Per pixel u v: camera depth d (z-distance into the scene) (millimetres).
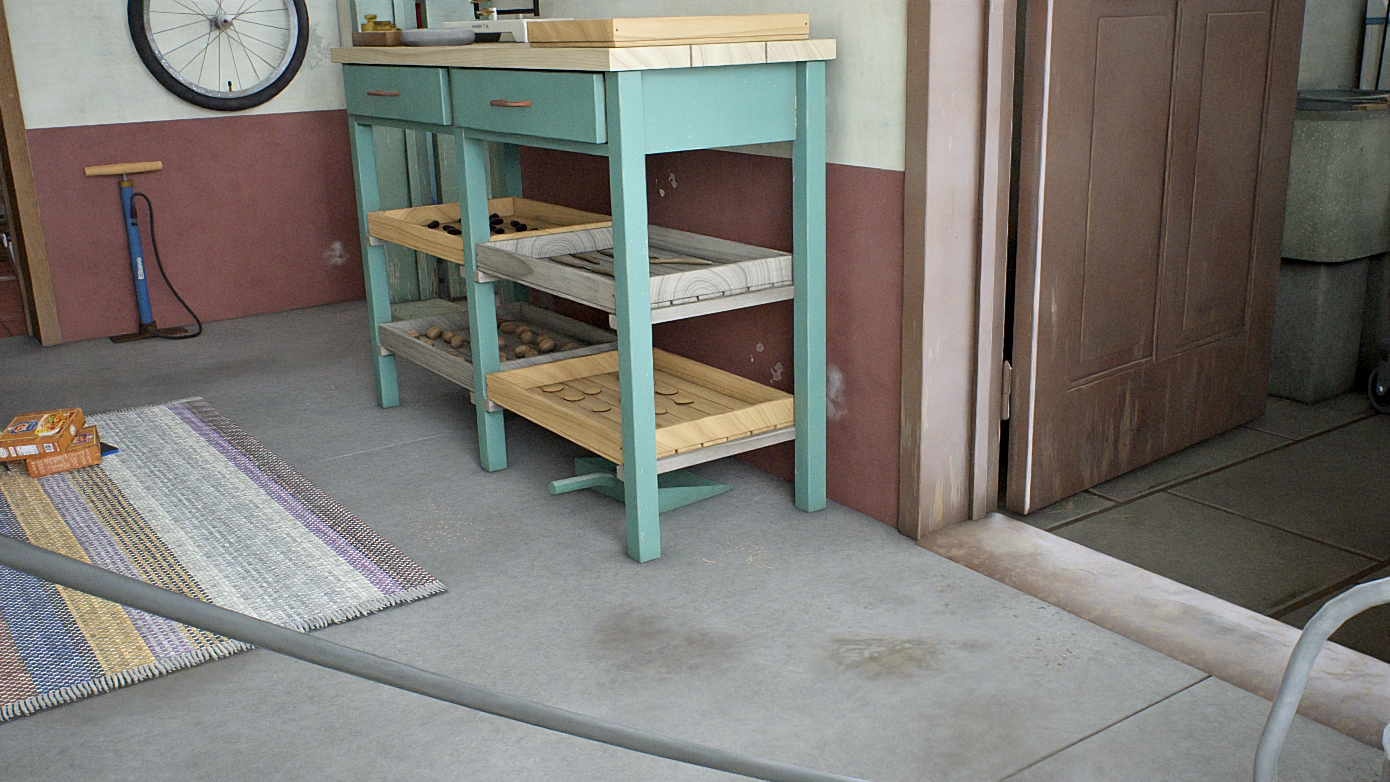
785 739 1542
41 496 2417
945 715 1584
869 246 2090
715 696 1644
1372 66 3263
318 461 2587
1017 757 1491
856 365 2172
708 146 1987
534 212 2903
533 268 2184
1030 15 1967
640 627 1837
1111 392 2271
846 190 2112
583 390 2434
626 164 1878
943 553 2051
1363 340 2888
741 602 1907
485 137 2238
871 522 2193
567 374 2522
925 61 1896
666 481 2410
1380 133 2597
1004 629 1800
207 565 2092
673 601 1916
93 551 2151
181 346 3569
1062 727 1550
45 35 3459
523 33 2523
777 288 2139
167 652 1792
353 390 3085
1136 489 2312
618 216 1910
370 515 2290
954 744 1521
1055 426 2178
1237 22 2302
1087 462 2266
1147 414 2364
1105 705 1596
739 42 1959
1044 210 2037
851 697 1632
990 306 2062
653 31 1865
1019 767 1471
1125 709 1586
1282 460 2435
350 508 2326
